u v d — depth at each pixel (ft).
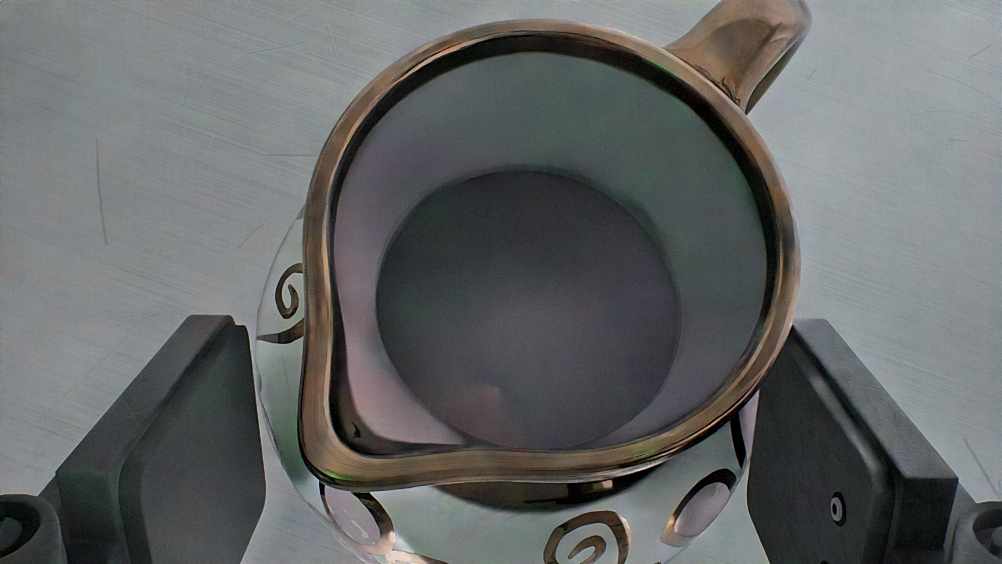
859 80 0.677
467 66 0.350
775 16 0.354
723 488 0.398
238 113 0.613
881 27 0.700
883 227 0.630
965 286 0.619
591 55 0.353
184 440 0.309
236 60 0.629
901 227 0.631
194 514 0.319
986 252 0.631
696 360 0.356
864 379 0.321
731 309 0.348
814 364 0.342
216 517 0.343
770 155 0.332
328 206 0.308
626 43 0.345
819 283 0.608
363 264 0.358
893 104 0.672
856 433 0.293
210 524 0.336
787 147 0.648
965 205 0.644
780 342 0.304
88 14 0.632
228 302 0.561
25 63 0.612
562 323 0.544
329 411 0.281
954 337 0.603
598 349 0.536
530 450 0.283
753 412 0.407
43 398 0.527
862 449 0.284
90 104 0.605
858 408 0.301
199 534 0.324
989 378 0.594
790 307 0.309
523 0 0.674
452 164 0.395
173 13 0.639
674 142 0.369
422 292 0.533
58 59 0.616
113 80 0.614
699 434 0.289
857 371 0.328
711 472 0.388
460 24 0.660
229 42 0.634
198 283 0.564
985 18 0.715
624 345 0.530
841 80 0.676
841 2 0.705
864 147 0.654
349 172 0.328
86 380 0.534
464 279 0.542
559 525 0.364
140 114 0.606
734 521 0.541
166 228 0.576
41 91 0.605
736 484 0.409
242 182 0.594
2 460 0.512
